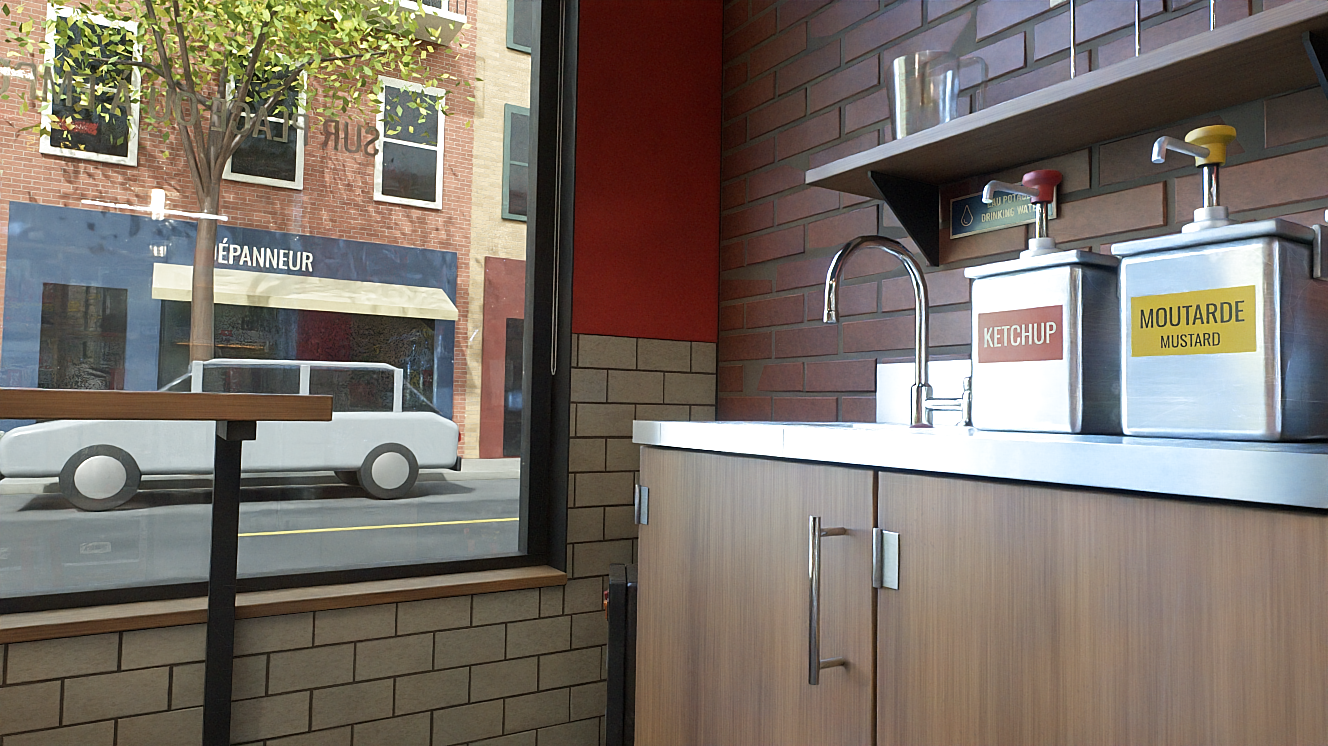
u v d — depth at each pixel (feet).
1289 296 2.398
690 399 6.569
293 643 5.008
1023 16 4.413
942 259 4.808
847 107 5.541
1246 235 2.435
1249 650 1.852
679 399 6.515
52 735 4.386
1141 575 2.060
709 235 6.706
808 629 3.091
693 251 6.620
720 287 6.735
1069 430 2.885
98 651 4.502
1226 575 1.898
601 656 6.103
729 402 6.545
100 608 4.672
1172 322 2.601
